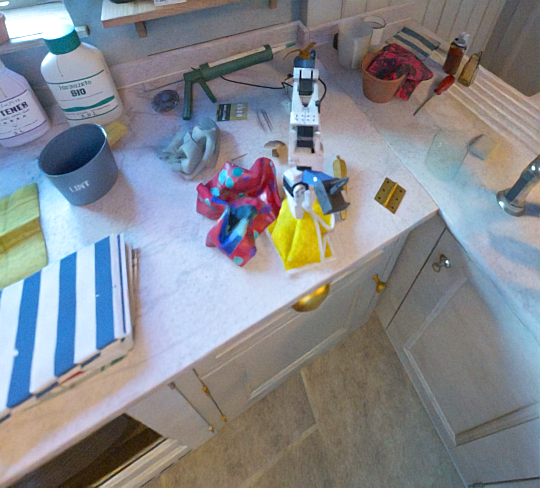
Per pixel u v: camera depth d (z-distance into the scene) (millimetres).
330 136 788
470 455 760
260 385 876
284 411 971
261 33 1050
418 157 743
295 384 1018
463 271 645
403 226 614
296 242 552
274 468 884
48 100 838
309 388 1011
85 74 712
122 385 434
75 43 690
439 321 775
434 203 652
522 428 589
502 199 650
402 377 1036
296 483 865
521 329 543
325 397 996
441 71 1007
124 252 535
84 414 412
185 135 728
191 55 969
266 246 580
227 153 741
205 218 619
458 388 762
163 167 708
